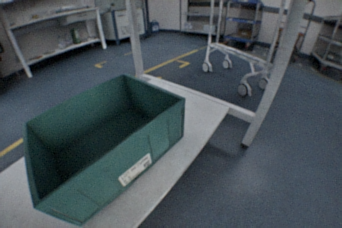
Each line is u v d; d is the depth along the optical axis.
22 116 0.945
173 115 0.365
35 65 2.171
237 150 0.671
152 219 0.443
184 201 0.495
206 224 0.421
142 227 0.419
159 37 3.318
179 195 0.515
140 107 0.561
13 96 1.277
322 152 0.592
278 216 0.403
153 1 3.772
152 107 0.495
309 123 0.786
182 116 0.411
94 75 1.517
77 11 1.886
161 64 1.667
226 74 1.407
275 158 0.611
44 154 0.322
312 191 0.446
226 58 1.475
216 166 0.610
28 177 0.187
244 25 2.722
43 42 2.131
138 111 0.589
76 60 2.168
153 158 0.379
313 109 0.908
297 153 0.615
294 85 1.237
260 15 2.393
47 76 1.680
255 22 1.901
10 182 0.315
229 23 2.906
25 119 0.910
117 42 2.733
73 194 0.209
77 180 0.204
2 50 1.510
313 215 0.370
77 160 0.397
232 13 2.732
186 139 0.478
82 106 0.444
